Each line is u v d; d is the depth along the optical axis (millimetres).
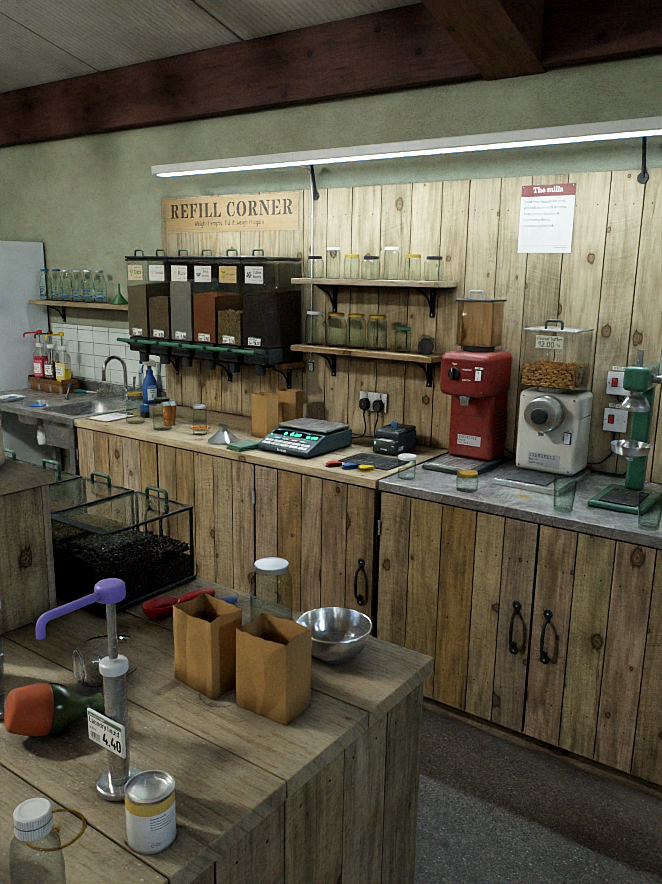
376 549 2880
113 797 1083
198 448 3318
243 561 3284
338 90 3254
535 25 2669
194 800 1091
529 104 2861
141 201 4179
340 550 2956
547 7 2699
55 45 3882
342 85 3239
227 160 3384
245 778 1140
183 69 3747
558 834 2278
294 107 3484
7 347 4644
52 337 4861
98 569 1646
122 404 4249
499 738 2745
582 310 2852
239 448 3182
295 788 1160
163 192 4068
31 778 1132
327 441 3166
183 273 3671
